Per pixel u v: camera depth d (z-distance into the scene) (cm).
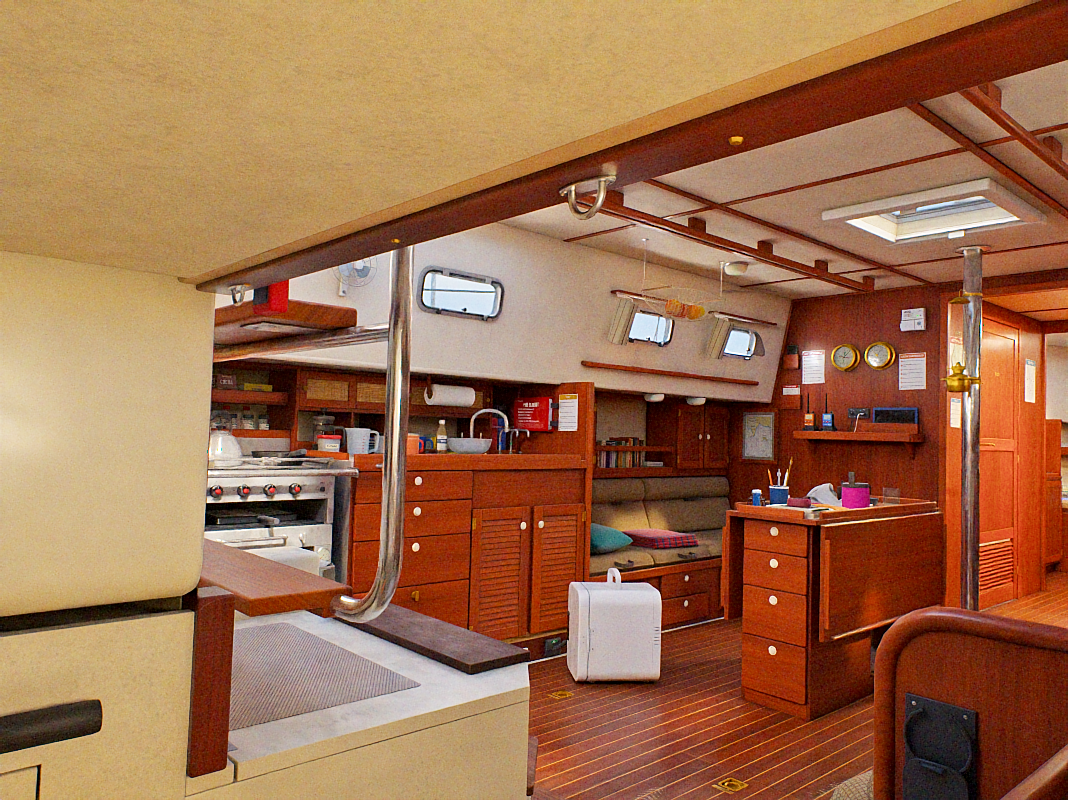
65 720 80.8
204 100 39.1
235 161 48.0
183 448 91.2
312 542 284.7
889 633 124.1
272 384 347.5
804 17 29.7
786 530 298.1
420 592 310.2
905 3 28.6
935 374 447.6
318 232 65.0
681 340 448.2
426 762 117.6
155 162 48.8
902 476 458.3
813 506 302.7
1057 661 108.3
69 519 83.4
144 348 88.4
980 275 364.7
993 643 114.1
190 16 31.1
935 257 387.8
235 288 88.2
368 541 295.0
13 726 78.0
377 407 357.3
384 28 31.5
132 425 87.5
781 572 298.9
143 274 88.4
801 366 508.8
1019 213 298.3
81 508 84.2
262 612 108.6
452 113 39.6
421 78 35.8
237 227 64.2
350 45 33.0
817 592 294.4
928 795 117.7
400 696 124.4
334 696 123.2
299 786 104.2
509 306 361.0
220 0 29.8
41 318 81.8
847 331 487.1
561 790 226.8
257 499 271.1
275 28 31.8
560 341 386.3
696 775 239.8
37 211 61.4
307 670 135.7
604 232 355.6
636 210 303.6
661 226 344.8
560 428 390.0
